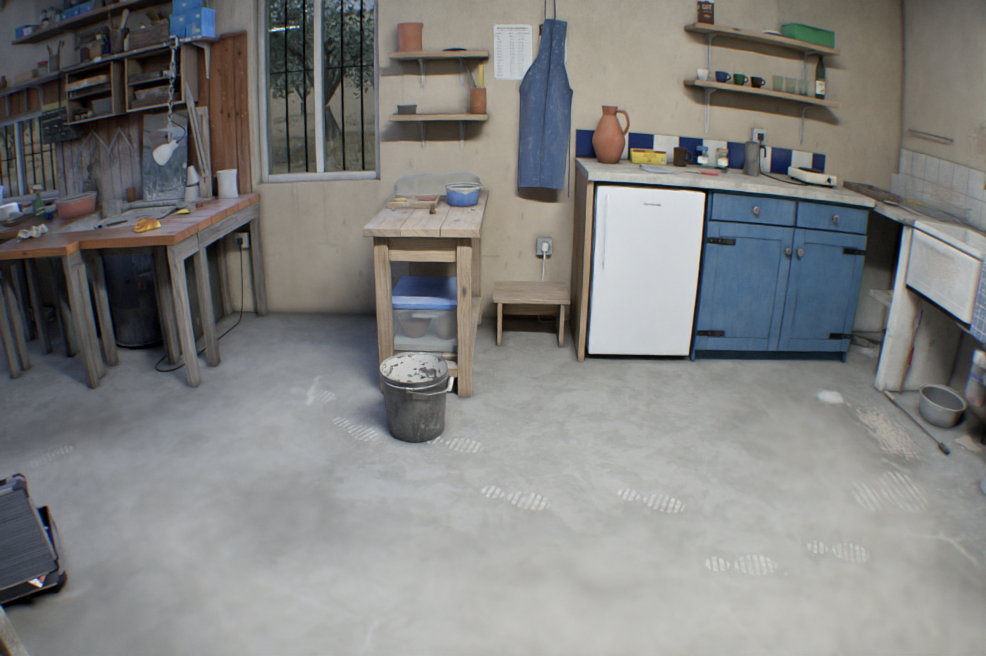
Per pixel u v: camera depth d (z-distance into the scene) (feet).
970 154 7.474
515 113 10.452
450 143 10.712
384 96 10.485
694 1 9.453
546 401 8.672
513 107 10.417
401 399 7.416
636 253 9.221
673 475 6.889
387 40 10.127
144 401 8.403
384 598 5.160
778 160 10.278
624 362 9.860
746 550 5.542
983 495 5.576
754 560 5.386
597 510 6.355
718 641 4.483
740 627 4.593
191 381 8.865
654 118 10.280
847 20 9.149
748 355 9.844
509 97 10.360
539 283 10.958
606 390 8.959
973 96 7.105
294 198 11.227
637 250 9.204
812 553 5.340
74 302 8.167
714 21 9.542
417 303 8.651
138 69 10.194
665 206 8.936
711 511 6.199
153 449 7.209
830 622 4.418
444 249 8.156
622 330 9.661
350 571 5.472
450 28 9.995
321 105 10.848
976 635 3.652
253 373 9.428
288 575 5.354
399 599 5.156
